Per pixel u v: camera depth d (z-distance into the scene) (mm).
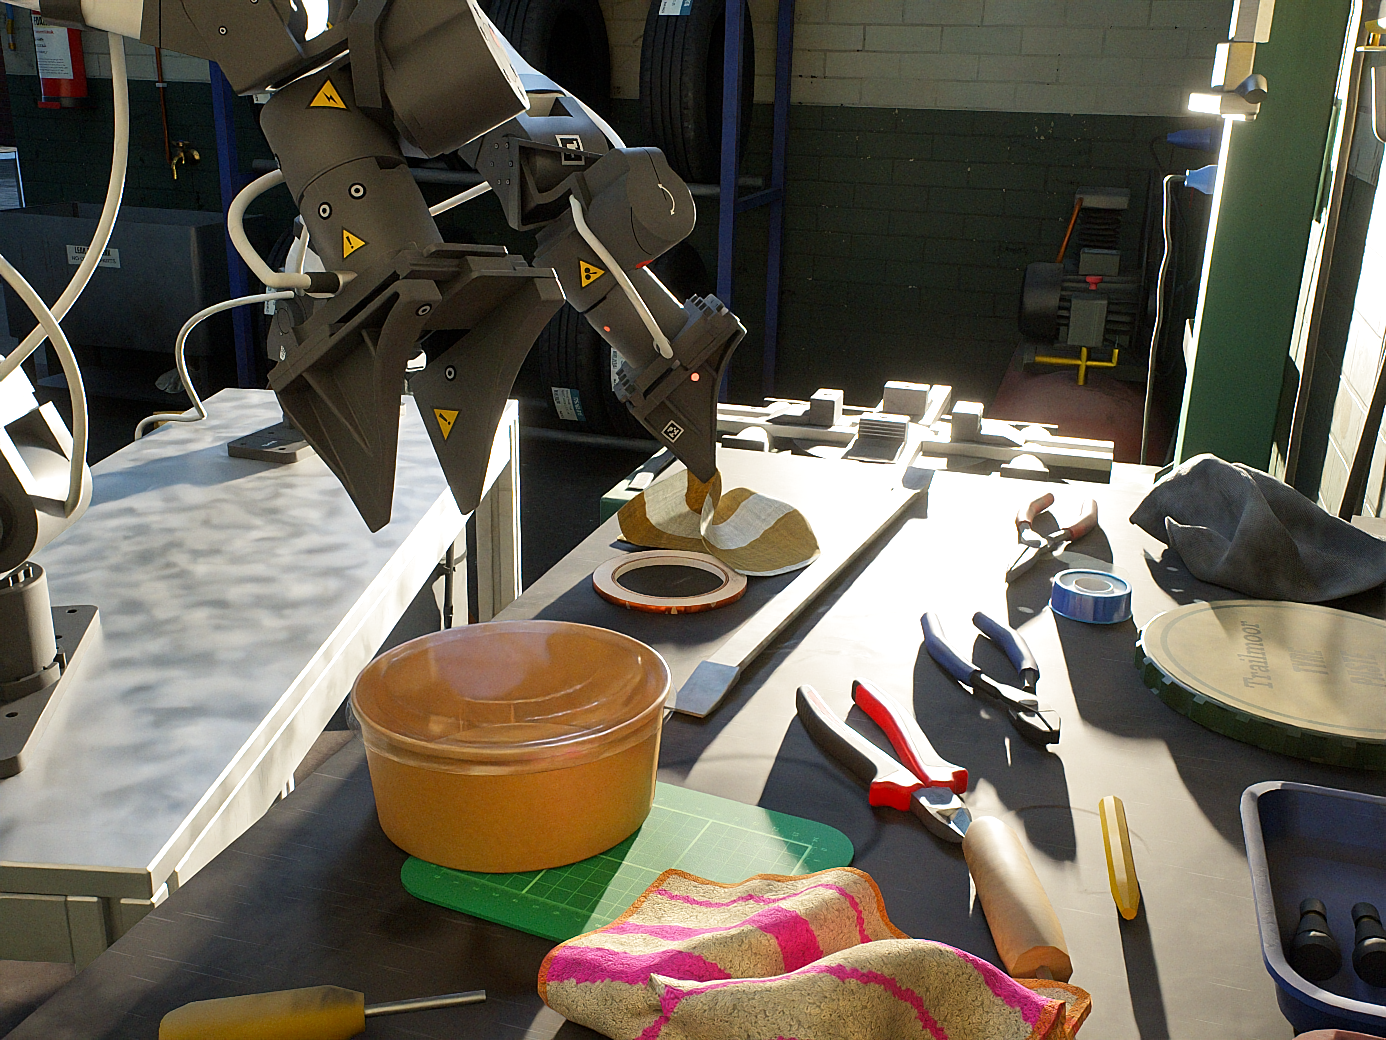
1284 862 619
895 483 1171
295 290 1147
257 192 648
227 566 939
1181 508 1024
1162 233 3064
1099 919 579
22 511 681
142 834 619
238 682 768
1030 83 3852
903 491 1125
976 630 870
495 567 1441
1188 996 533
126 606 868
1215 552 961
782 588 931
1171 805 670
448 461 684
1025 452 2008
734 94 3487
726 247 3617
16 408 702
